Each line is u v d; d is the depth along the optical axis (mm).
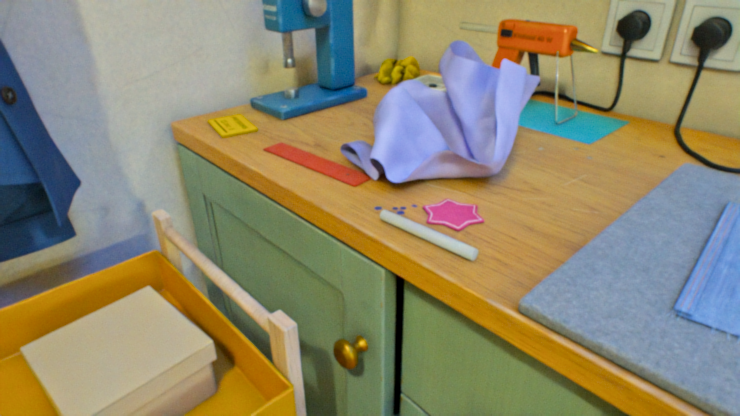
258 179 574
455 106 517
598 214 470
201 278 910
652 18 672
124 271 644
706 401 271
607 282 359
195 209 774
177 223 838
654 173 547
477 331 415
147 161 766
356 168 571
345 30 769
